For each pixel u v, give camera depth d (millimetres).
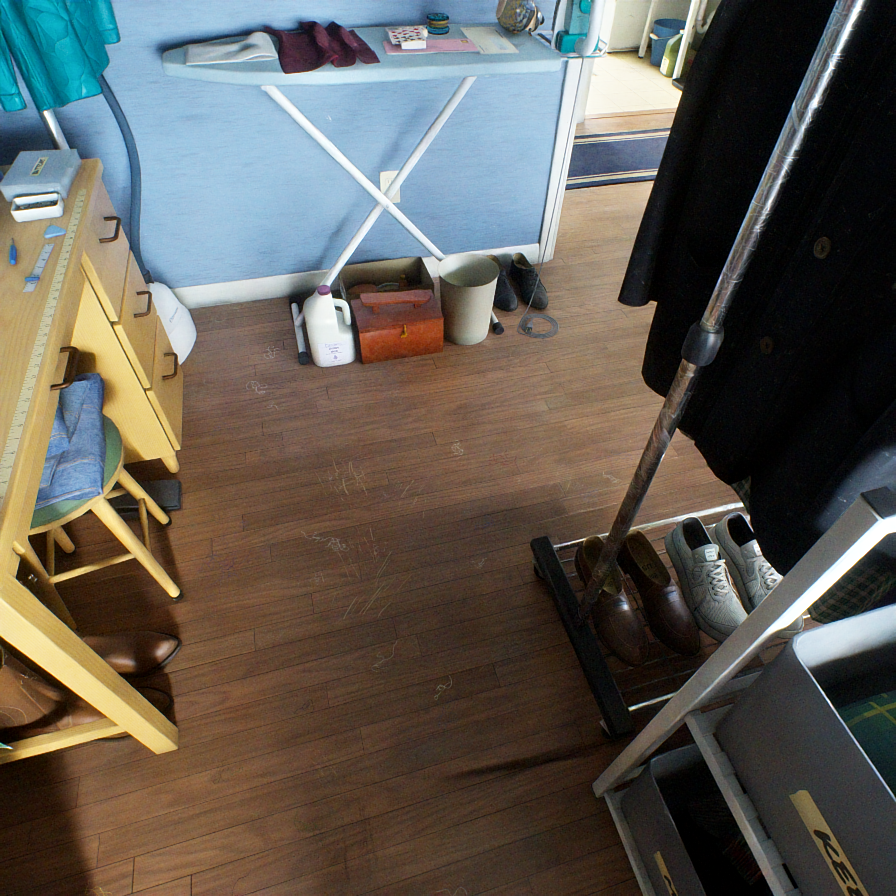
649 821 969
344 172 2017
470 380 1999
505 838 1135
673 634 1246
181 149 1830
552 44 1605
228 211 2006
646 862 1028
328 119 1882
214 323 2160
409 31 1563
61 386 932
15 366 878
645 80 4115
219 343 2086
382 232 2218
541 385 1994
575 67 1960
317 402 1906
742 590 1337
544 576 1379
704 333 675
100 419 1164
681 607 1274
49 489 1035
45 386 864
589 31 1500
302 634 1391
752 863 985
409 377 1999
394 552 1546
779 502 781
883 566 663
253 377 1975
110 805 1151
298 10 1655
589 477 1735
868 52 556
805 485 721
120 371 1384
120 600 1433
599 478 1734
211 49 1470
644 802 973
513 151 2127
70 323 1077
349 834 1132
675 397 755
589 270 2477
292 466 1727
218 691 1299
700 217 816
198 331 2127
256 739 1237
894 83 540
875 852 514
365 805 1164
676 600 1277
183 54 1453
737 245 601
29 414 814
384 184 2081
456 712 1286
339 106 1863
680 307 906
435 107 1944
